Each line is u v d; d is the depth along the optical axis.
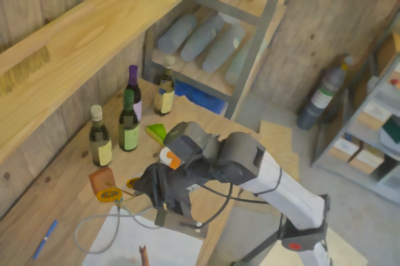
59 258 0.766
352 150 2.091
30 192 0.869
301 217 0.541
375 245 1.884
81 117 1.048
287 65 2.291
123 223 0.871
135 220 0.874
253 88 2.596
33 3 0.592
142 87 1.237
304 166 2.228
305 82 2.318
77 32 0.662
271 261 0.871
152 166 0.604
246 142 0.507
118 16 0.729
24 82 0.540
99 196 0.609
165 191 0.558
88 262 0.777
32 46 0.517
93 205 0.888
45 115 0.519
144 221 0.887
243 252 1.735
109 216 0.876
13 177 0.801
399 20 1.619
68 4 0.704
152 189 0.602
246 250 1.746
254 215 1.905
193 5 1.597
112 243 0.820
